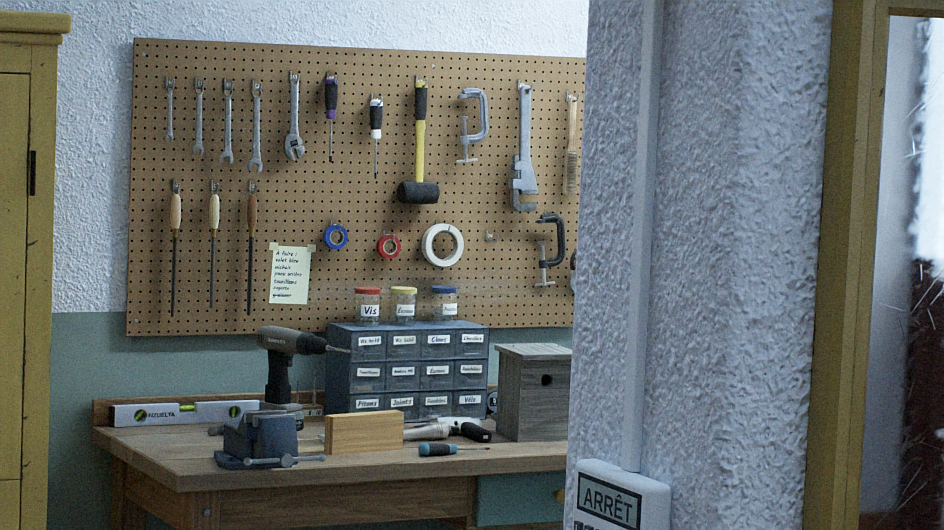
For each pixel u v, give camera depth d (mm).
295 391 5530
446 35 5641
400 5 5570
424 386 5584
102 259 5272
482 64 5670
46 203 4749
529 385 5290
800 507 2091
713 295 2048
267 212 5432
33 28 4669
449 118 5642
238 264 5411
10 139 4694
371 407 5615
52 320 5230
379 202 5575
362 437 5070
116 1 5218
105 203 5260
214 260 5349
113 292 5294
